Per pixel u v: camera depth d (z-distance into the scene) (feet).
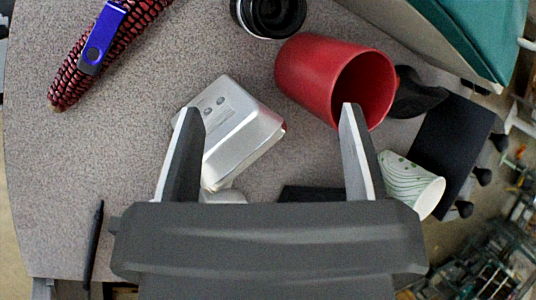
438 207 1.346
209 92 0.852
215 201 1.011
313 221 0.281
